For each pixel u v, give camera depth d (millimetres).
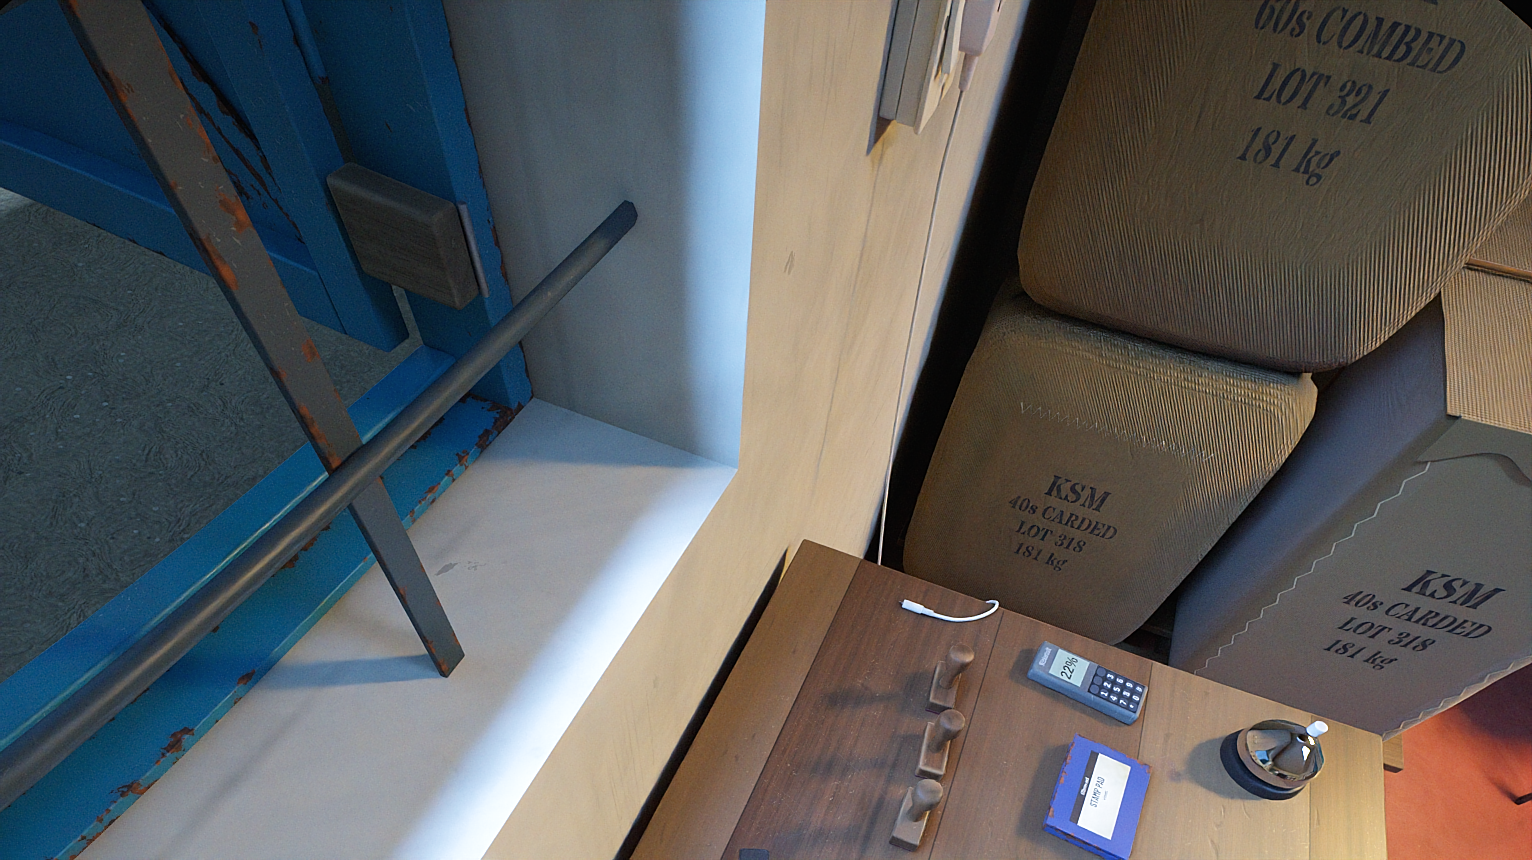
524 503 437
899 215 652
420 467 431
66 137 434
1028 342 1129
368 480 263
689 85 318
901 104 471
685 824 558
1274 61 837
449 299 389
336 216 380
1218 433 1137
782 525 671
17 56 402
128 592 340
